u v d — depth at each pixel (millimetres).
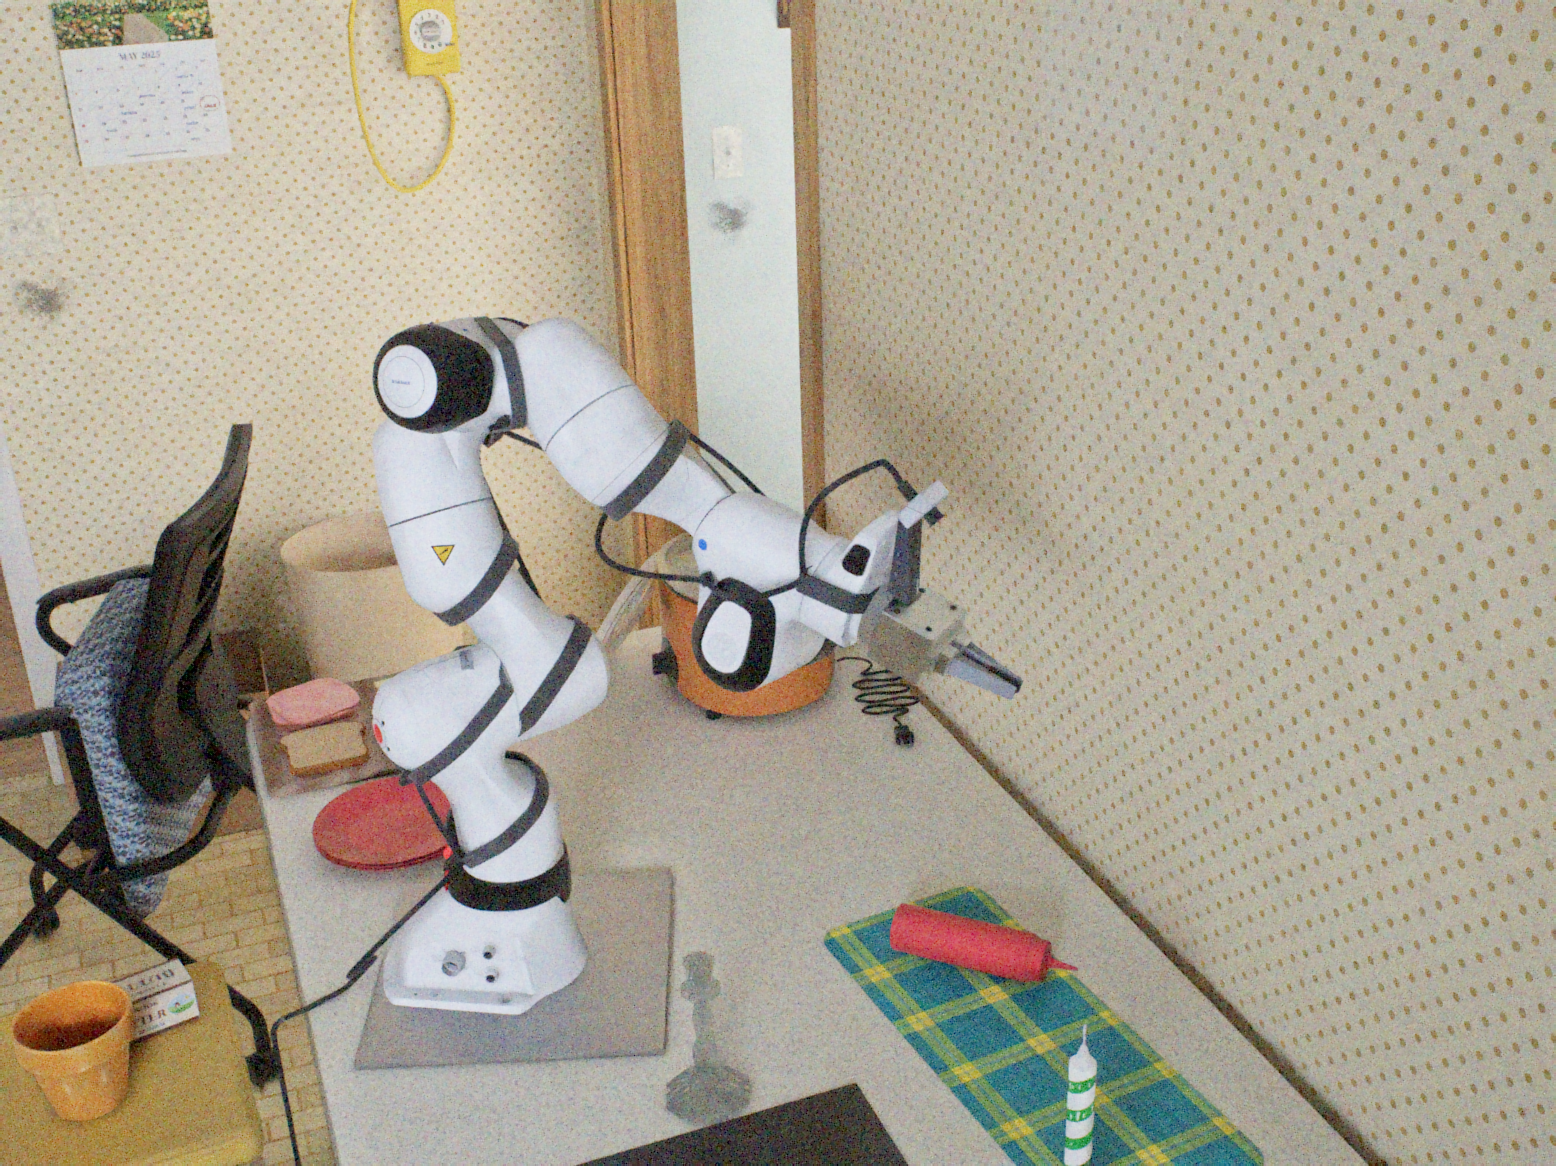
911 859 2100
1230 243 1621
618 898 2029
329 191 3532
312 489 3756
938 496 1503
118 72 3301
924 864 2089
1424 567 1446
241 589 3783
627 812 2215
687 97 3729
